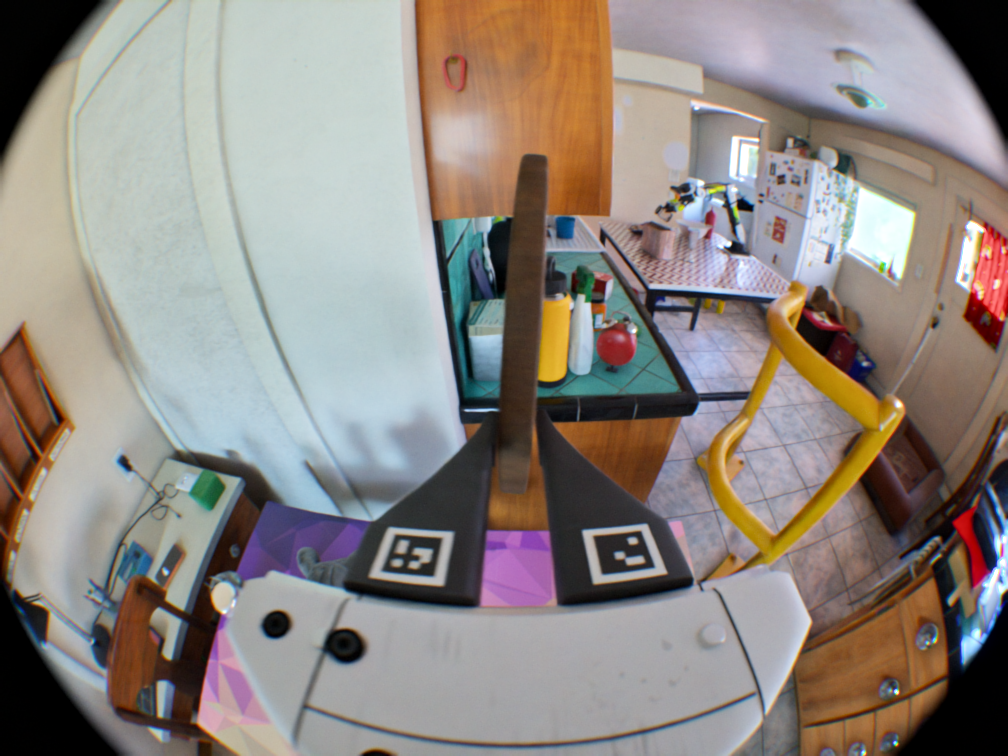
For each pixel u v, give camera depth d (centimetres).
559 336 73.1
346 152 39.5
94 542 35.8
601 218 294.8
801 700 44.6
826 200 186.2
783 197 226.1
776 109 205.9
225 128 33.4
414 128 41.0
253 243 47.0
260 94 31.3
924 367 122.6
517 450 14.0
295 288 52.7
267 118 34.2
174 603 42.1
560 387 81.7
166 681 22.2
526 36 34.6
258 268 50.0
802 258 225.0
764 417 185.5
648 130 239.5
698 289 136.7
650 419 80.3
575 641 5.1
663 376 82.9
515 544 61.2
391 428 72.7
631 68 188.6
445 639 5.2
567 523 8.6
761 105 208.4
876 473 113.8
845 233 192.6
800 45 68.5
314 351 60.8
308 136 37.3
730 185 151.5
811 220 201.4
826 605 81.1
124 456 58.5
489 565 57.8
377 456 79.2
